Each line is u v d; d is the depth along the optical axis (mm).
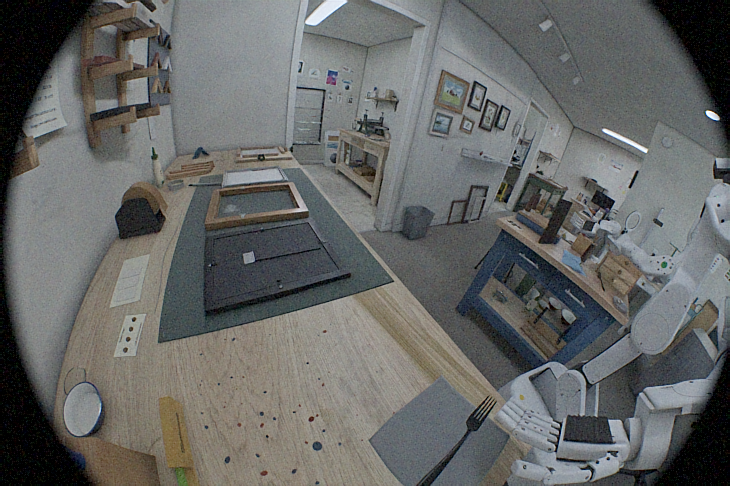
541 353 1087
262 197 701
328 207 716
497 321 1318
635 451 68
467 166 2470
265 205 658
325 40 2763
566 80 1781
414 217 2210
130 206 371
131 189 359
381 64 2983
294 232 542
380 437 226
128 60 225
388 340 360
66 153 179
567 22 785
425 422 249
